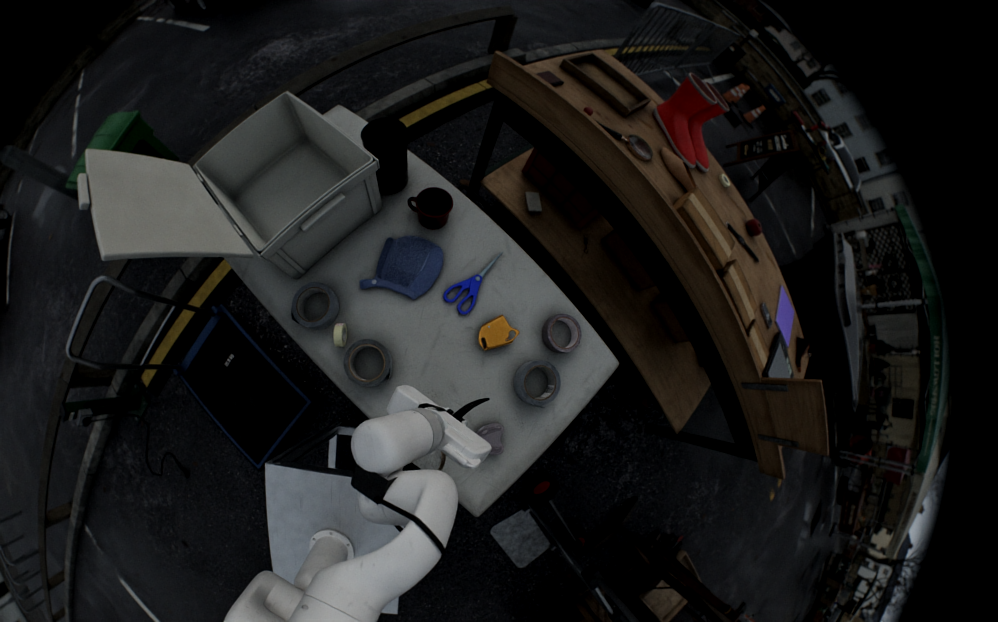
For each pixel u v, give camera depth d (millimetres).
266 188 658
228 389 1236
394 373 726
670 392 1321
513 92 599
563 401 766
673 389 1322
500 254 719
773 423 628
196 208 390
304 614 222
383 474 366
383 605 270
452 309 729
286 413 1292
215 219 425
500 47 1274
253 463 1292
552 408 765
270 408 1283
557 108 557
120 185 232
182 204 360
